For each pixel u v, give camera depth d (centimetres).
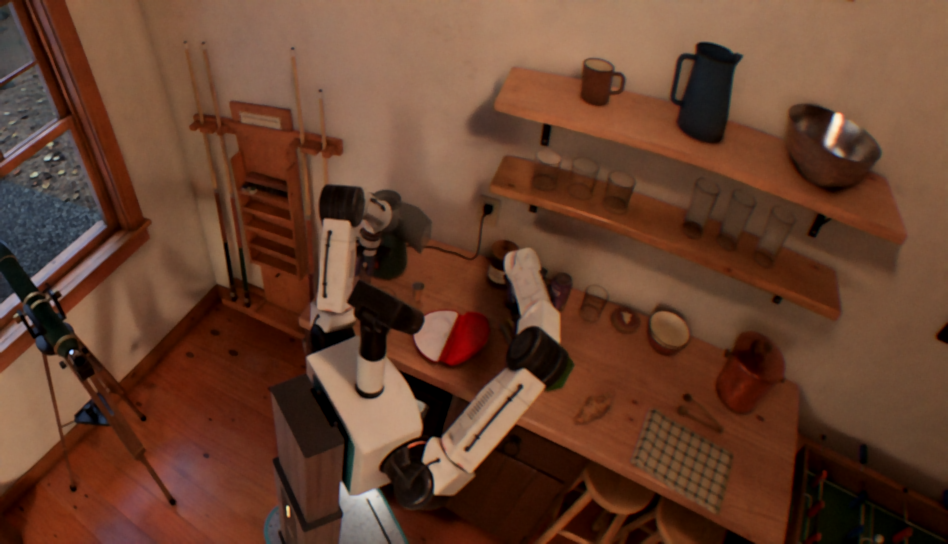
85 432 291.4
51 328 179.9
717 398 95.0
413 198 178.9
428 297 166.2
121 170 241.7
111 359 285.7
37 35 206.0
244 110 213.6
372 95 165.3
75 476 275.7
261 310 288.9
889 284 47.1
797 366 78.7
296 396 123.7
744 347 85.2
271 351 286.8
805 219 65.1
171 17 209.4
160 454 267.5
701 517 96.8
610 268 127.9
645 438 100.8
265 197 228.4
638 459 98.5
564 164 124.2
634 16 83.8
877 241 47.8
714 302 99.6
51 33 198.7
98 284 257.9
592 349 126.8
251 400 270.2
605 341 126.0
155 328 300.2
